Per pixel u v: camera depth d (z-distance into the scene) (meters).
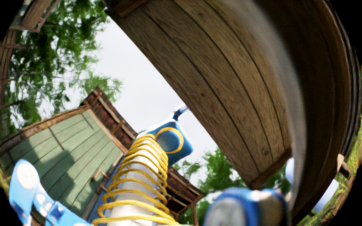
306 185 0.079
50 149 0.695
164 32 0.443
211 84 0.490
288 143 0.611
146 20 0.404
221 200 0.068
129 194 0.356
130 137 2.151
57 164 0.688
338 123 0.058
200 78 0.482
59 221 0.055
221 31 0.429
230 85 0.494
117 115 2.058
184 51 0.451
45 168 0.522
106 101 1.989
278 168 0.583
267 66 0.473
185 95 0.497
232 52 0.456
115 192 0.311
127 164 0.490
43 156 0.573
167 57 0.454
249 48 0.450
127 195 0.349
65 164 0.785
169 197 2.445
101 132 1.670
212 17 0.410
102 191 0.986
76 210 0.540
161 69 0.466
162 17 0.405
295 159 0.073
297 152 0.067
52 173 0.571
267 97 0.515
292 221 0.200
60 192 0.526
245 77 0.486
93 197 0.841
